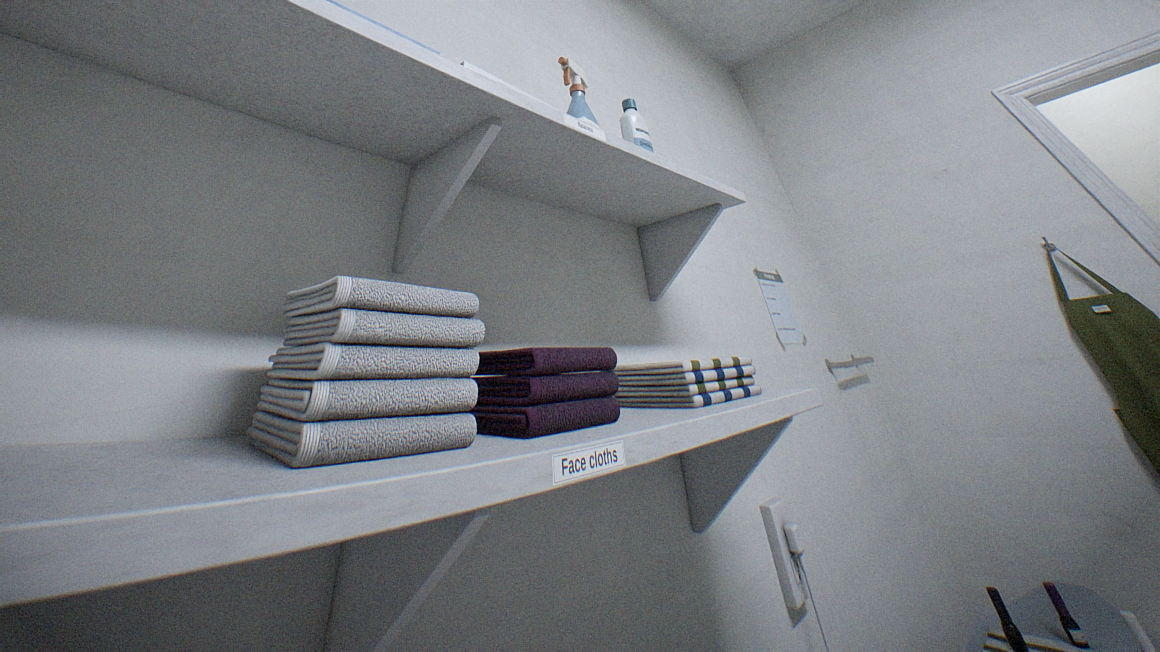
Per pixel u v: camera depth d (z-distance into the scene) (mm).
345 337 273
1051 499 927
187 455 243
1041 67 1338
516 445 289
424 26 792
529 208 710
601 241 787
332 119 487
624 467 299
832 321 1354
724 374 514
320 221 470
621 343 671
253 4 338
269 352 369
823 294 1437
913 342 1266
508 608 369
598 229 801
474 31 893
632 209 782
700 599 498
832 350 1223
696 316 852
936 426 1137
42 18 344
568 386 363
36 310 286
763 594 564
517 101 474
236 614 266
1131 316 953
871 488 930
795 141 1883
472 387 308
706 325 858
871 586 729
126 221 351
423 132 515
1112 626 682
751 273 1139
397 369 284
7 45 357
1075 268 1082
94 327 302
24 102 345
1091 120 1852
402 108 470
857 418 1085
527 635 366
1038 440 988
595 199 728
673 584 487
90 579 130
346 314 280
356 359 270
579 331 629
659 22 1899
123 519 143
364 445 242
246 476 201
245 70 409
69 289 304
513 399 343
